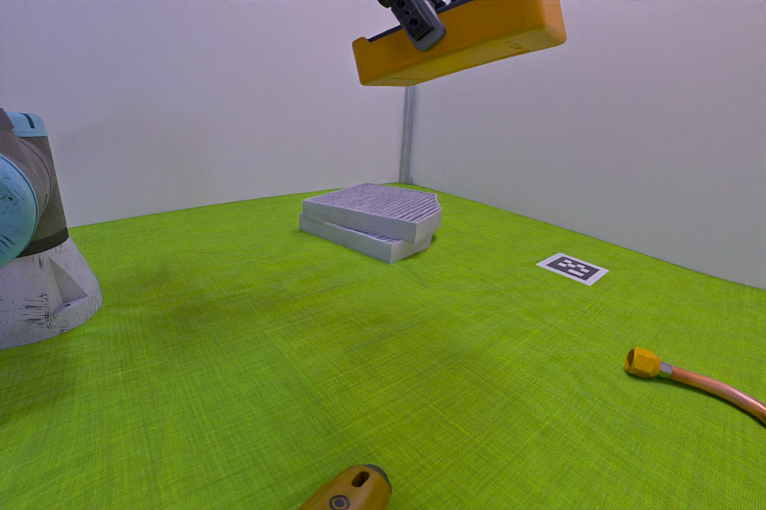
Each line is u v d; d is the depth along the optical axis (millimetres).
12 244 172
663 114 513
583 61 599
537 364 299
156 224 613
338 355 307
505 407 251
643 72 522
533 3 162
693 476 189
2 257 171
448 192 947
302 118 817
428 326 357
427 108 946
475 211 791
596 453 204
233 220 651
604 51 564
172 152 663
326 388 267
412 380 281
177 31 587
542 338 338
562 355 311
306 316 363
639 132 550
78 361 258
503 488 185
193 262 468
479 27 185
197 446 202
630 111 554
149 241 532
